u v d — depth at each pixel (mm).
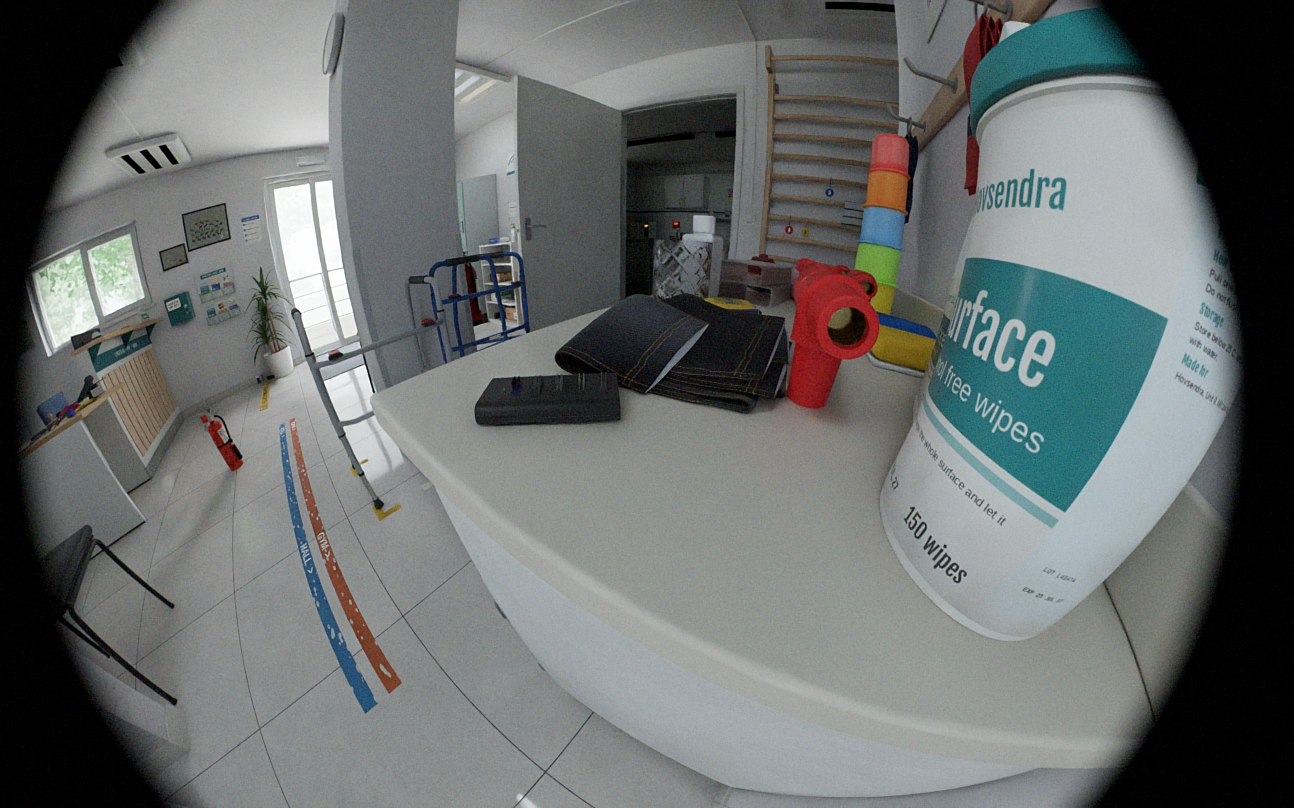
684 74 1627
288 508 923
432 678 547
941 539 67
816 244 1686
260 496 933
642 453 147
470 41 1203
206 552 578
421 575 815
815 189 1605
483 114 2457
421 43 786
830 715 53
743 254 2073
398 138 968
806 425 168
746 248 2042
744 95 1523
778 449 149
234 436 1304
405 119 947
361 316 1225
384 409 178
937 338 156
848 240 1632
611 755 445
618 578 90
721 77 1524
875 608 72
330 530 887
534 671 614
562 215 2012
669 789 375
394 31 657
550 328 335
